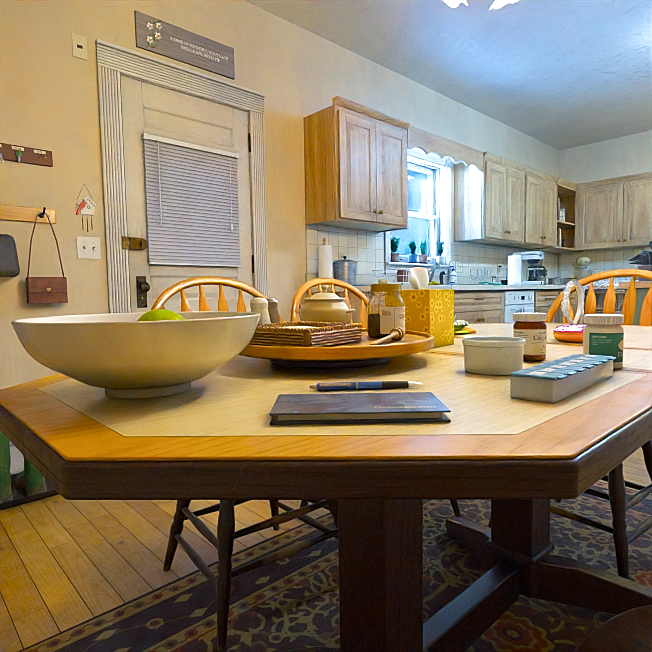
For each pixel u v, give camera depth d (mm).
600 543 1625
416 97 4324
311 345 715
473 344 692
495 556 1307
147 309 2728
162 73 2713
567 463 349
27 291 2272
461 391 578
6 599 1385
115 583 1454
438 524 1777
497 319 4273
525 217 5159
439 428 423
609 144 6059
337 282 2002
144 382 535
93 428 444
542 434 402
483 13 3261
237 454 365
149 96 2687
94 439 410
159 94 2725
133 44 2616
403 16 3281
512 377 665
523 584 1253
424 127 4423
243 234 3142
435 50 3750
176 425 447
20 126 2276
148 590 1416
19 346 2310
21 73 2271
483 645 1166
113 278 2574
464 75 4193
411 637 886
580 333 1067
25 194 2301
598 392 559
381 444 383
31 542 1707
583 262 5825
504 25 3413
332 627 1238
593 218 5946
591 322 732
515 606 1308
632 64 4040
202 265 2916
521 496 351
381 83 3998
